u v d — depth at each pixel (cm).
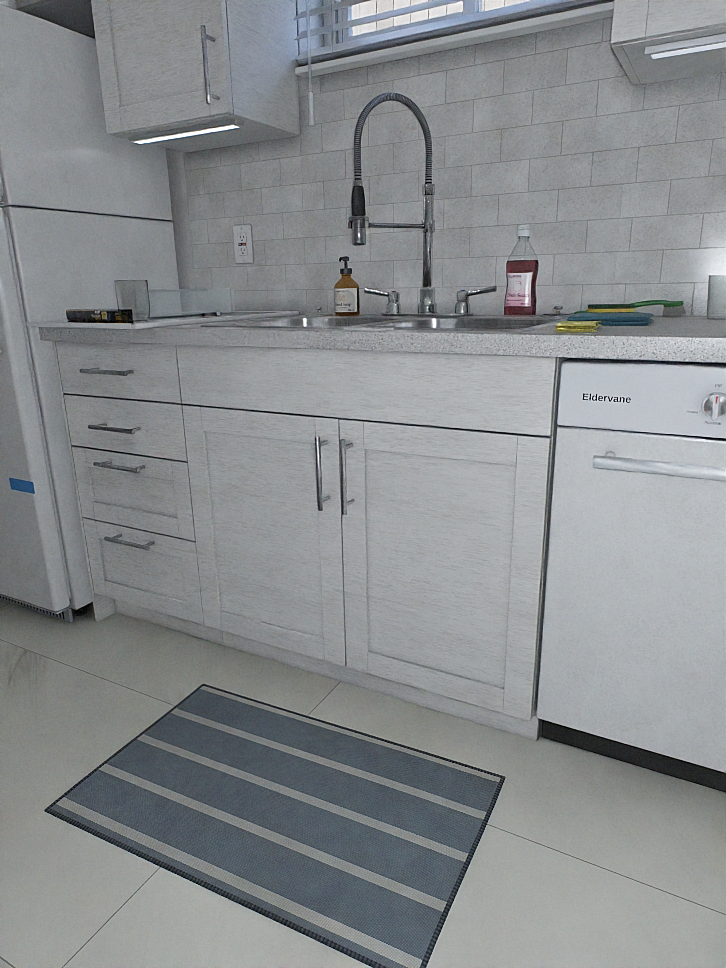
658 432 111.6
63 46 176.5
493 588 135.8
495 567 134.2
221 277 219.0
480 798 132.0
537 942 103.3
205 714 159.7
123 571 193.7
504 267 173.8
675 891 111.3
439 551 139.6
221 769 141.3
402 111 175.6
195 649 189.0
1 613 212.6
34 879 116.2
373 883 113.7
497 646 139.0
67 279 186.5
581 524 122.6
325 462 146.7
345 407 140.3
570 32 152.2
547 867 116.4
